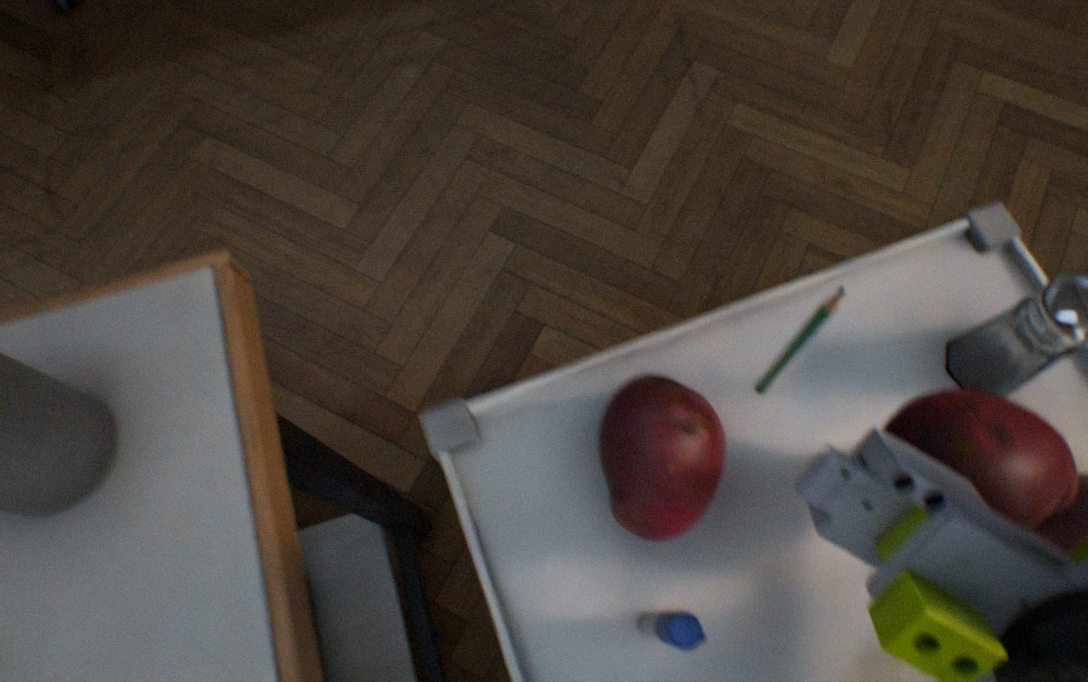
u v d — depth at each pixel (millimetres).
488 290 1402
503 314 1383
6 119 1559
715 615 376
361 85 1591
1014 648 215
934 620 201
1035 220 1457
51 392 365
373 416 1307
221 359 431
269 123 1553
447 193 1485
